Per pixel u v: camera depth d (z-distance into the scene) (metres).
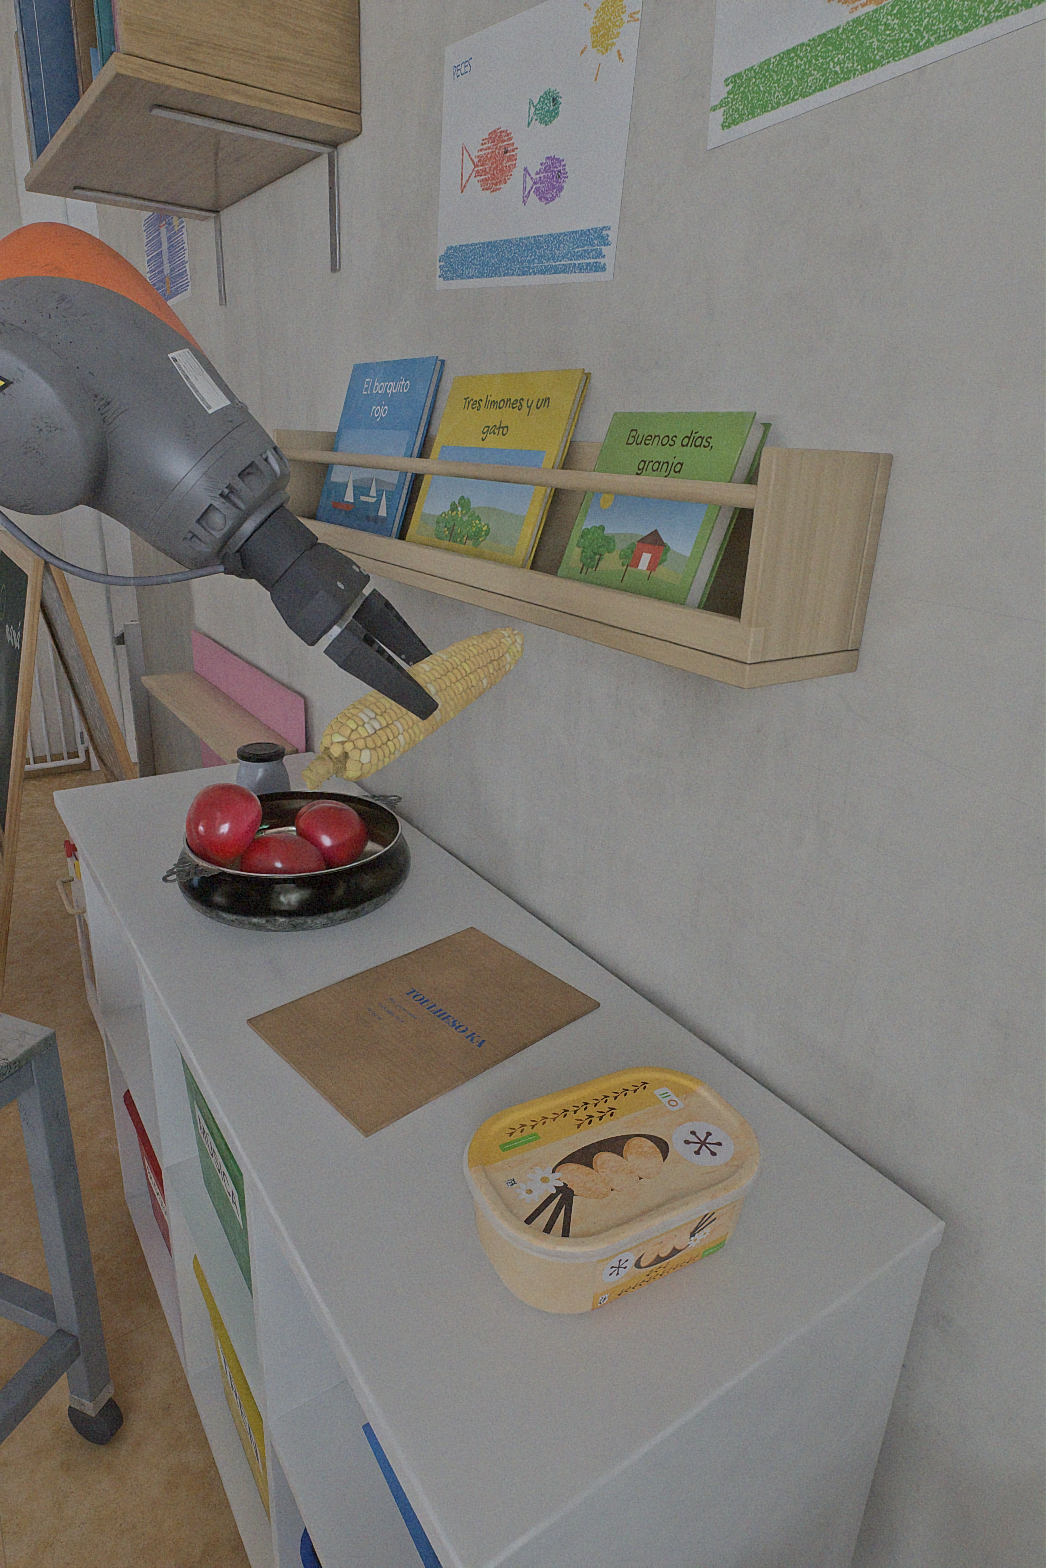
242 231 1.380
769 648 0.553
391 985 0.828
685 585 0.633
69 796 1.227
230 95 0.952
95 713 2.100
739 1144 0.577
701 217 0.659
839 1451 0.633
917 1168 0.636
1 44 2.680
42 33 1.267
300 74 0.983
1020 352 0.495
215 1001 0.801
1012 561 0.516
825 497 0.540
